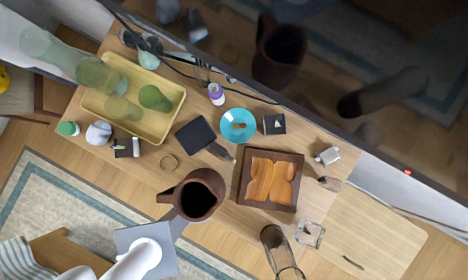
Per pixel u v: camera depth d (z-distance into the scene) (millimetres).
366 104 92
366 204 756
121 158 578
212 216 574
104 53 549
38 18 1267
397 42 55
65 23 1314
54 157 1407
